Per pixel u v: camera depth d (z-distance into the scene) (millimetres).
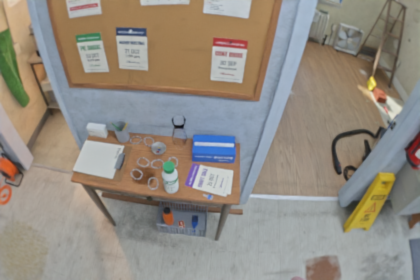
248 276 1639
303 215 1976
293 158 2355
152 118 1347
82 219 1806
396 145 1335
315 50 3828
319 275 1629
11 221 1646
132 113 1326
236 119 1308
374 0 3142
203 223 1896
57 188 1950
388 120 2798
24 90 1805
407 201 1393
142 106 1282
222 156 1311
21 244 1537
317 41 4061
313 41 4056
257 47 960
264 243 1814
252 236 1849
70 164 2127
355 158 2403
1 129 1564
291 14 839
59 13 836
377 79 3548
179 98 1225
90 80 1138
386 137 1457
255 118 1291
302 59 3563
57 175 2034
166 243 1770
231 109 1257
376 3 3174
